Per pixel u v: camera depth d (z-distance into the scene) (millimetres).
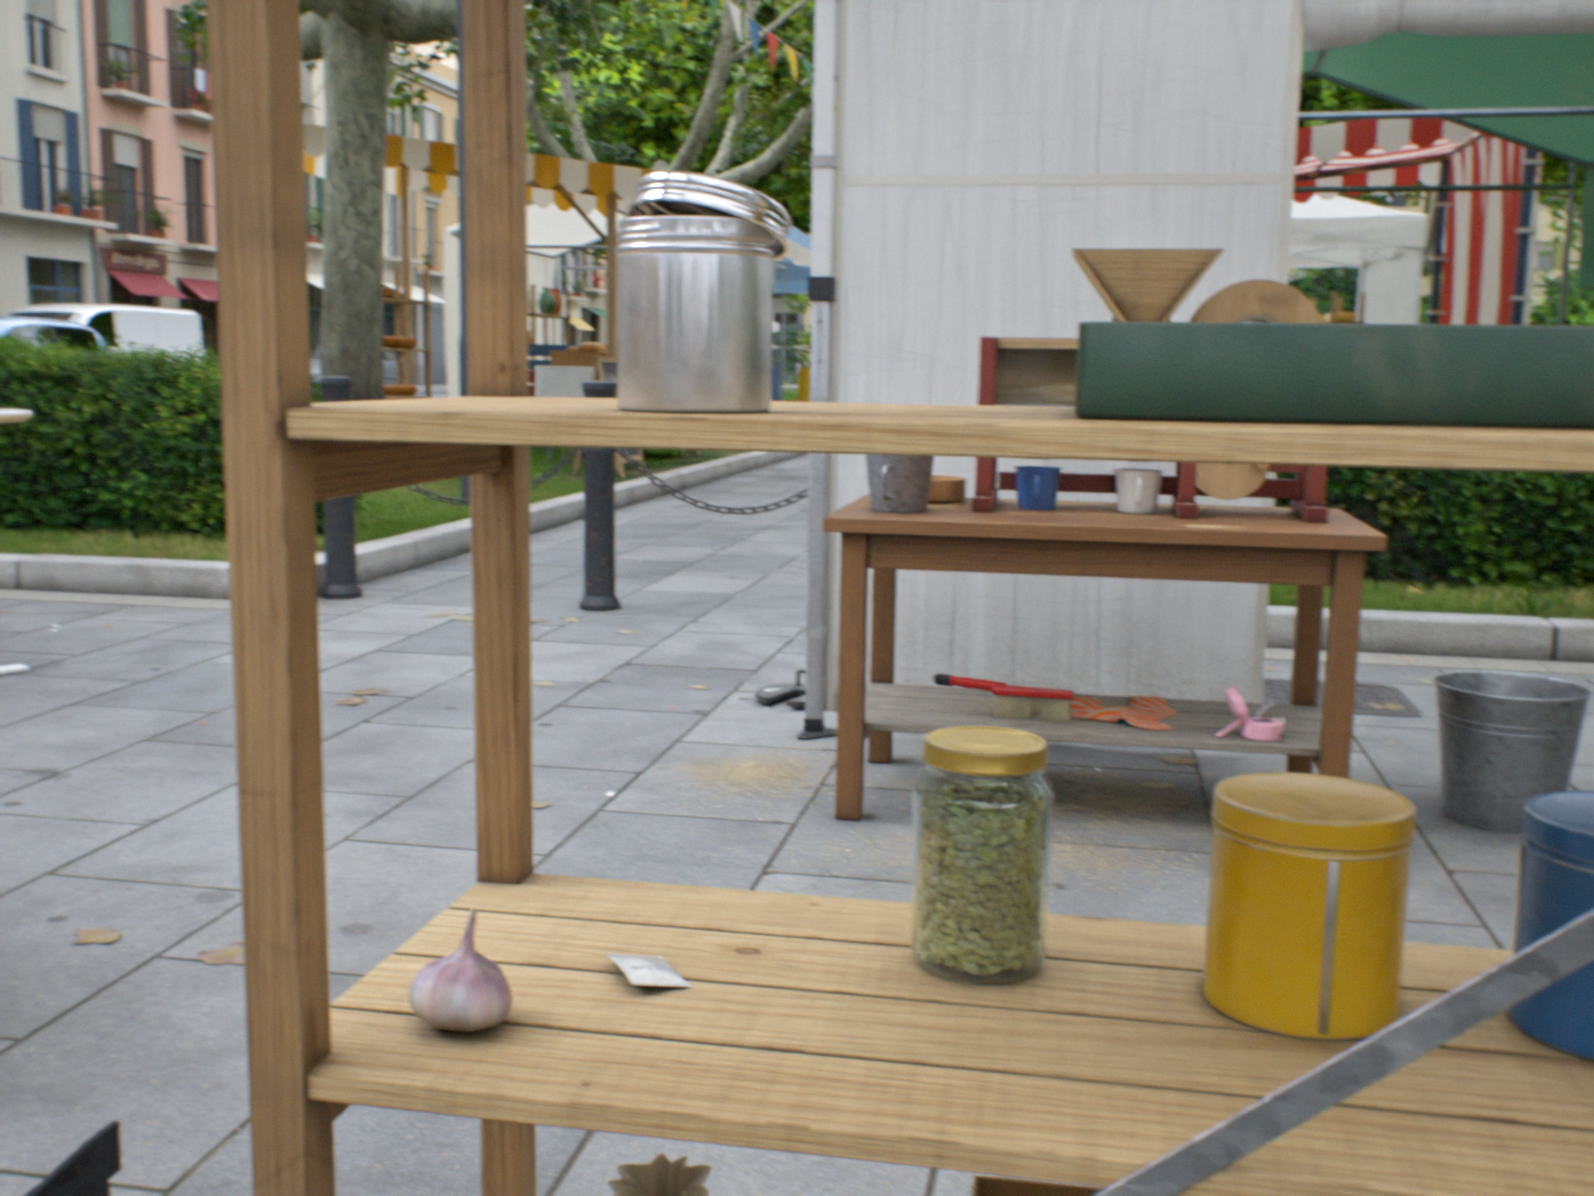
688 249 799
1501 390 768
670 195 808
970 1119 816
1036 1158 785
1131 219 3549
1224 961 950
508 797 1161
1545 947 722
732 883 2712
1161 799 3285
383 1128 1831
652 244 804
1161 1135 802
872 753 3542
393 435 794
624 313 825
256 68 776
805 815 3129
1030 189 3581
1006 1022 937
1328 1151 788
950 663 3782
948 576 3754
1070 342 3119
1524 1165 777
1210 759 3628
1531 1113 832
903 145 3617
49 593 5862
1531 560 5703
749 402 825
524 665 1162
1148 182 3530
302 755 836
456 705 4076
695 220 799
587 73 31497
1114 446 727
